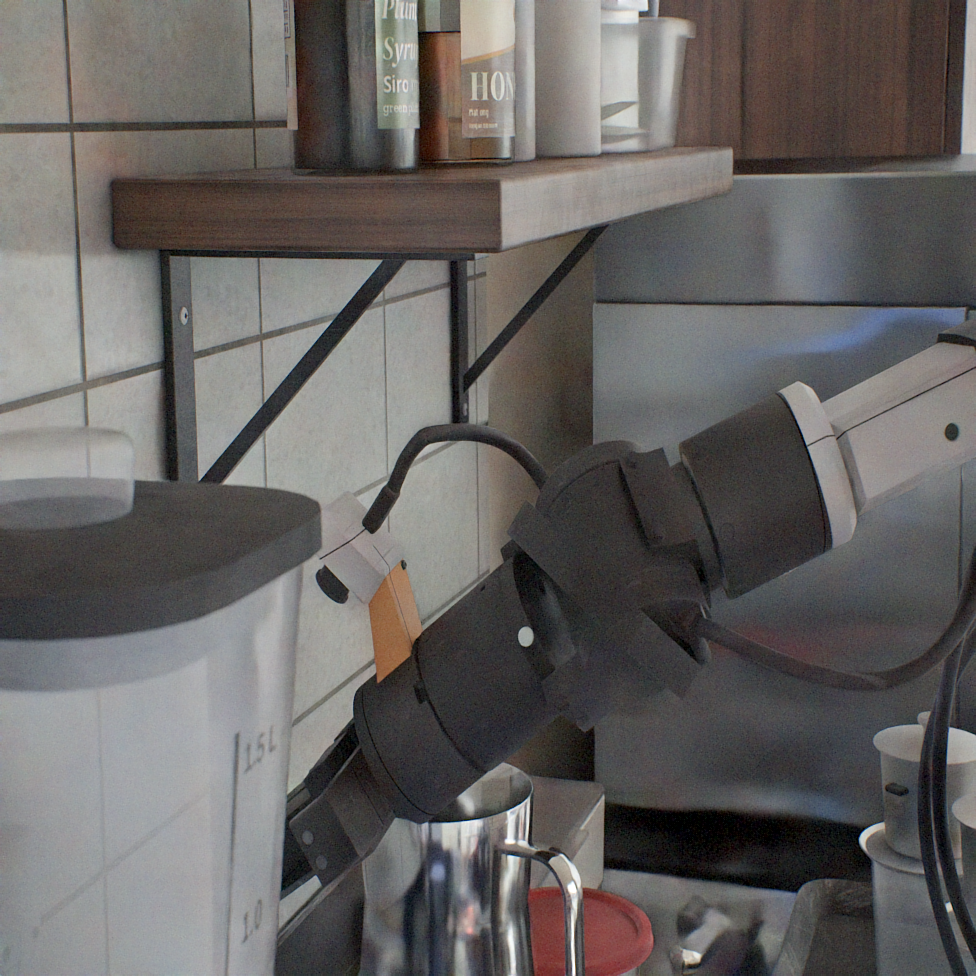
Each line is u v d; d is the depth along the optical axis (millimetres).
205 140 1005
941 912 835
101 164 901
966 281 1433
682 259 1503
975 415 739
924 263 1442
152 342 954
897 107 1901
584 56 1174
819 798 1528
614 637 721
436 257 907
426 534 1363
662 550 731
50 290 861
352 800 747
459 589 1441
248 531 509
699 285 1501
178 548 486
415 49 910
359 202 865
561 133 1175
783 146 1944
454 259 904
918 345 1451
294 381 951
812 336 1477
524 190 877
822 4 1912
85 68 885
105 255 907
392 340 1283
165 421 970
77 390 886
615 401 1538
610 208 1035
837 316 1469
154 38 948
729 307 1496
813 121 1930
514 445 813
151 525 504
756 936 1331
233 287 1042
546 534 755
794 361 1485
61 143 867
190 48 986
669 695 1558
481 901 1025
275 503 543
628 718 1573
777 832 1544
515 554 773
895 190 1441
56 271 865
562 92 1171
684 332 1511
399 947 1032
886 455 740
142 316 944
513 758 1626
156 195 899
